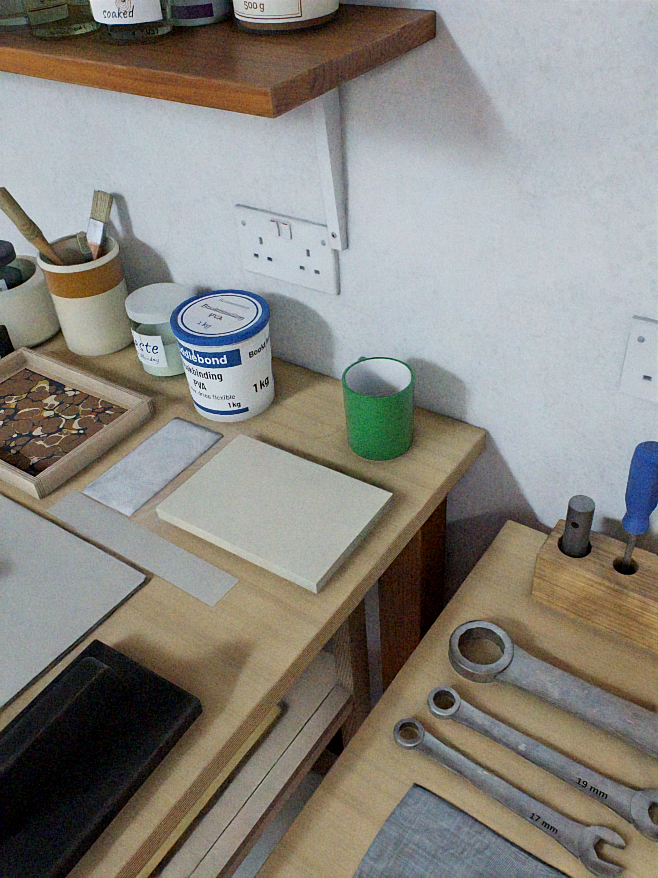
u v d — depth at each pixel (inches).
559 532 33.84
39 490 35.71
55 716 23.89
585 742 29.59
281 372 42.55
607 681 31.47
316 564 31.09
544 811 27.54
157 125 39.38
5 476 36.71
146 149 40.76
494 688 31.53
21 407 41.18
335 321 39.71
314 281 38.53
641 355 30.74
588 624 33.58
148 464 37.21
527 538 37.53
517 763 29.13
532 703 30.93
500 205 31.07
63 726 24.30
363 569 31.50
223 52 25.84
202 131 37.88
